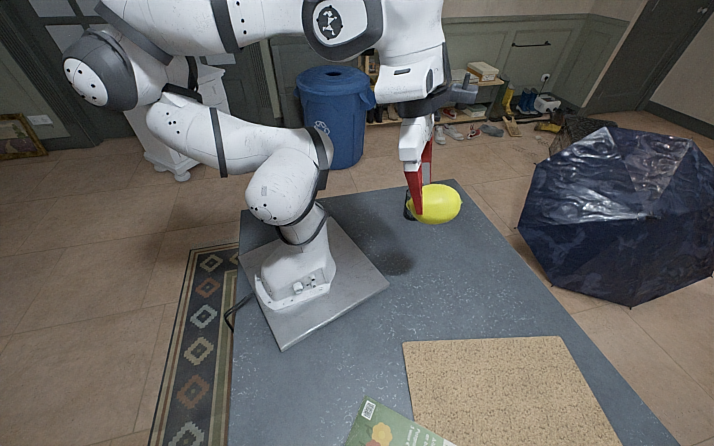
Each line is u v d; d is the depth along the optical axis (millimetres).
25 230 1959
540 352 654
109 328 1470
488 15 2854
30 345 1403
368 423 551
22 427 1166
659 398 1275
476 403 578
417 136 391
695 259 1439
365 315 717
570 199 1556
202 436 1149
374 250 871
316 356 643
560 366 632
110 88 428
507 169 2588
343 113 2143
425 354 647
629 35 2826
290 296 721
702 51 3038
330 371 621
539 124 3065
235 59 2668
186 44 410
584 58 3217
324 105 2106
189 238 1927
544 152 2816
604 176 1498
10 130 2488
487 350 655
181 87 522
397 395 590
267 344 661
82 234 1940
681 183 1416
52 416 1194
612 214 1446
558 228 1586
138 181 2380
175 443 1131
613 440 538
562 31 3155
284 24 459
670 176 1419
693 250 1429
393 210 1005
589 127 2456
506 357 645
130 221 2037
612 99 3382
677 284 1501
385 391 595
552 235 1611
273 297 703
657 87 3393
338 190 2330
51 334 1443
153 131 527
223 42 419
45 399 1238
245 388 595
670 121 3370
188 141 512
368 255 856
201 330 1464
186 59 537
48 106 2473
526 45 3084
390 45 352
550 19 3023
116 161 2592
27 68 2249
